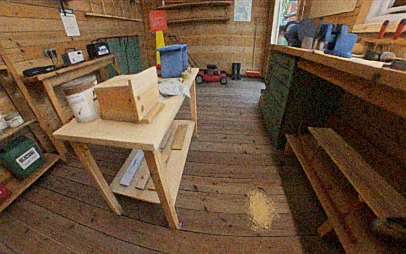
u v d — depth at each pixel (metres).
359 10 0.787
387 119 0.646
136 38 2.861
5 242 0.624
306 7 1.434
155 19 1.740
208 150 1.412
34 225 0.735
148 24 3.172
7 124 0.826
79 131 0.492
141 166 0.980
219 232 0.796
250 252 0.689
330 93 1.011
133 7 2.654
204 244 0.743
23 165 0.893
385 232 0.474
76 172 1.162
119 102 0.493
